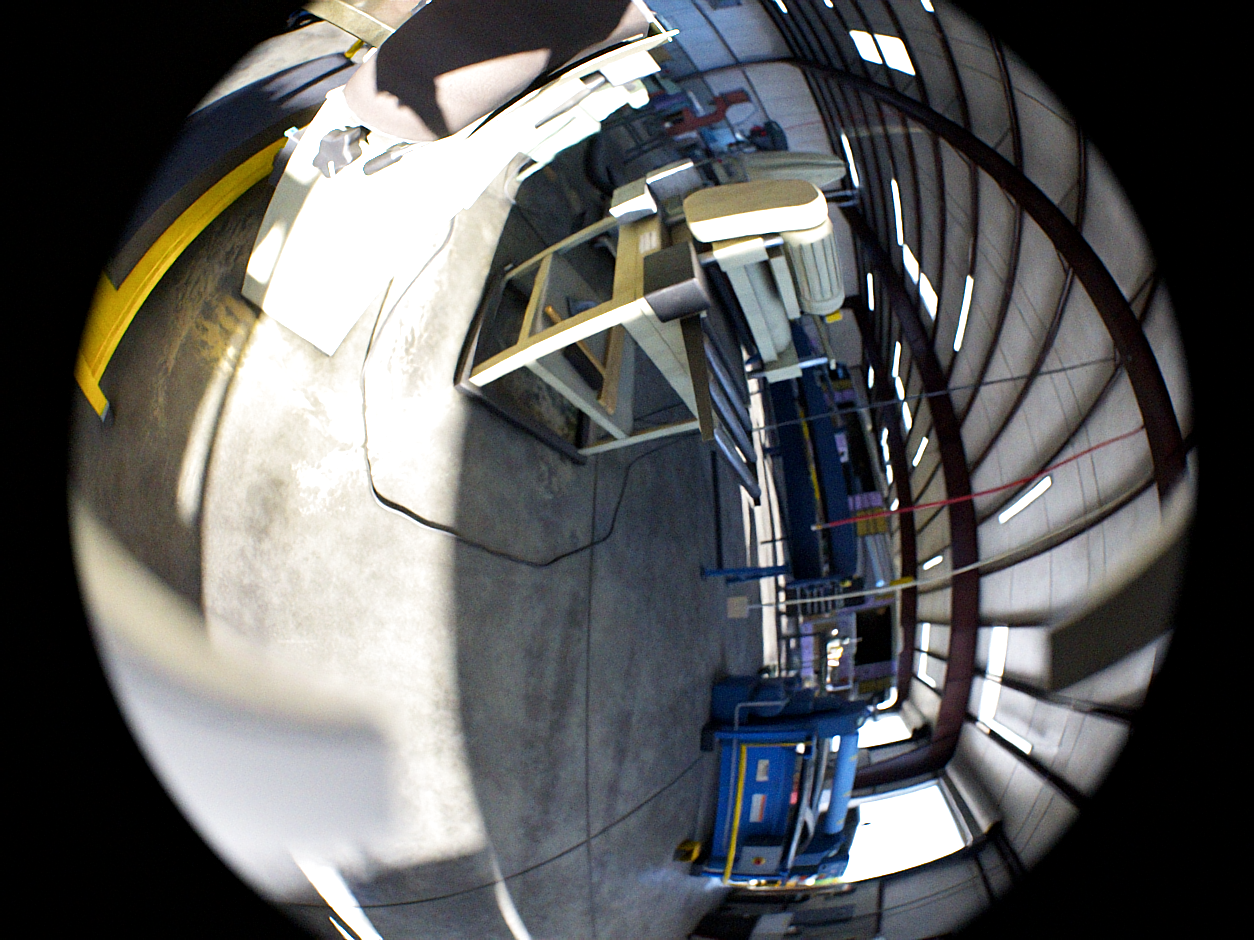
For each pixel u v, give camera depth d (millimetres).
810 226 644
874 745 7357
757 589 4547
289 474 563
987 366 4865
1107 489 1140
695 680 2303
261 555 459
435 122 115
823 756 2065
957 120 1530
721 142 10843
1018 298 2811
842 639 5228
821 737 1997
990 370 4768
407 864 363
